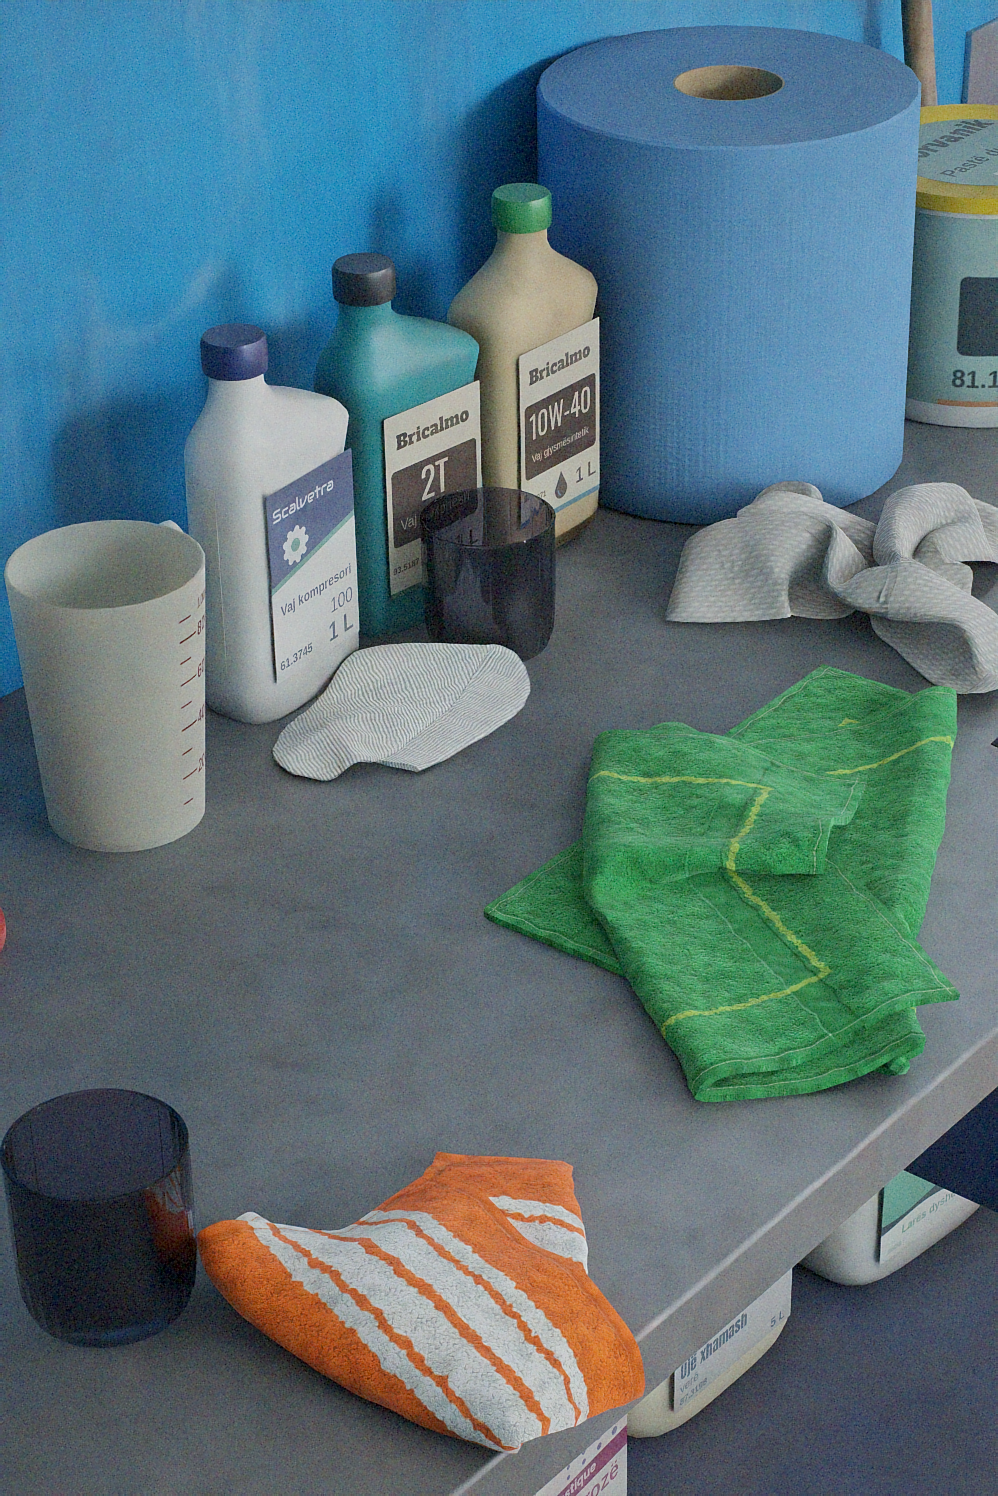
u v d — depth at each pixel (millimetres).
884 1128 1502
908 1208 2441
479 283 1942
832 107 1992
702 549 1951
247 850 1725
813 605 1956
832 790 1745
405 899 1680
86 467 1877
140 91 1814
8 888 1696
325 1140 1498
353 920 1663
